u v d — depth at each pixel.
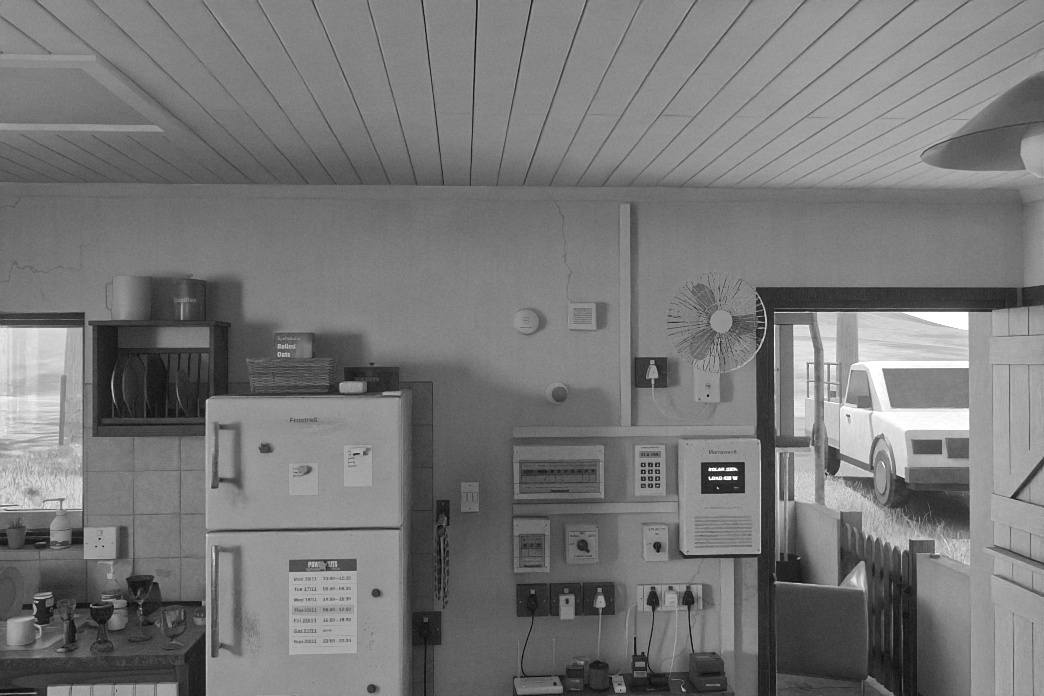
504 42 1.940
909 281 3.709
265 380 3.112
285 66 2.095
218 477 2.835
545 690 3.387
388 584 2.914
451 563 3.588
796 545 6.311
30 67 2.054
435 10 1.760
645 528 3.563
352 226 3.576
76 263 3.511
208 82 2.213
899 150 2.971
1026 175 3.398
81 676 2.949
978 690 3.857
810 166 3.216
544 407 3.615
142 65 2.083
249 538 2.889
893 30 1.877
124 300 3.346
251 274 3.551
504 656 3.597
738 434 3.632
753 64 2.093
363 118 2.553
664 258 3.649
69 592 3.495
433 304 3.592
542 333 3.617
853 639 4.417
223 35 1.893
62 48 1.968
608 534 3.626
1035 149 1.026
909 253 3.710
